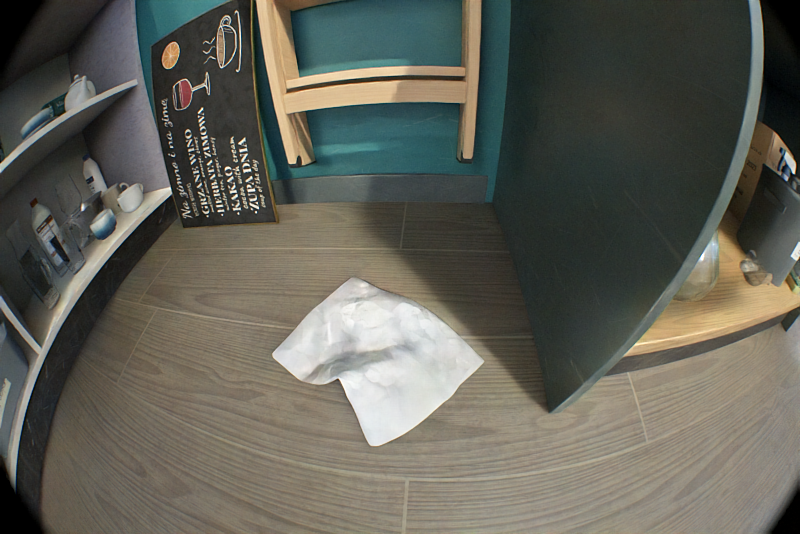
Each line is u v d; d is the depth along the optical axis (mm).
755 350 249
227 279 497
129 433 233
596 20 148
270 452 266
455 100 424
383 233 587
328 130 573
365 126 565
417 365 340
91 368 296
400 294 459
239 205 613
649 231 150
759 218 216
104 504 114
